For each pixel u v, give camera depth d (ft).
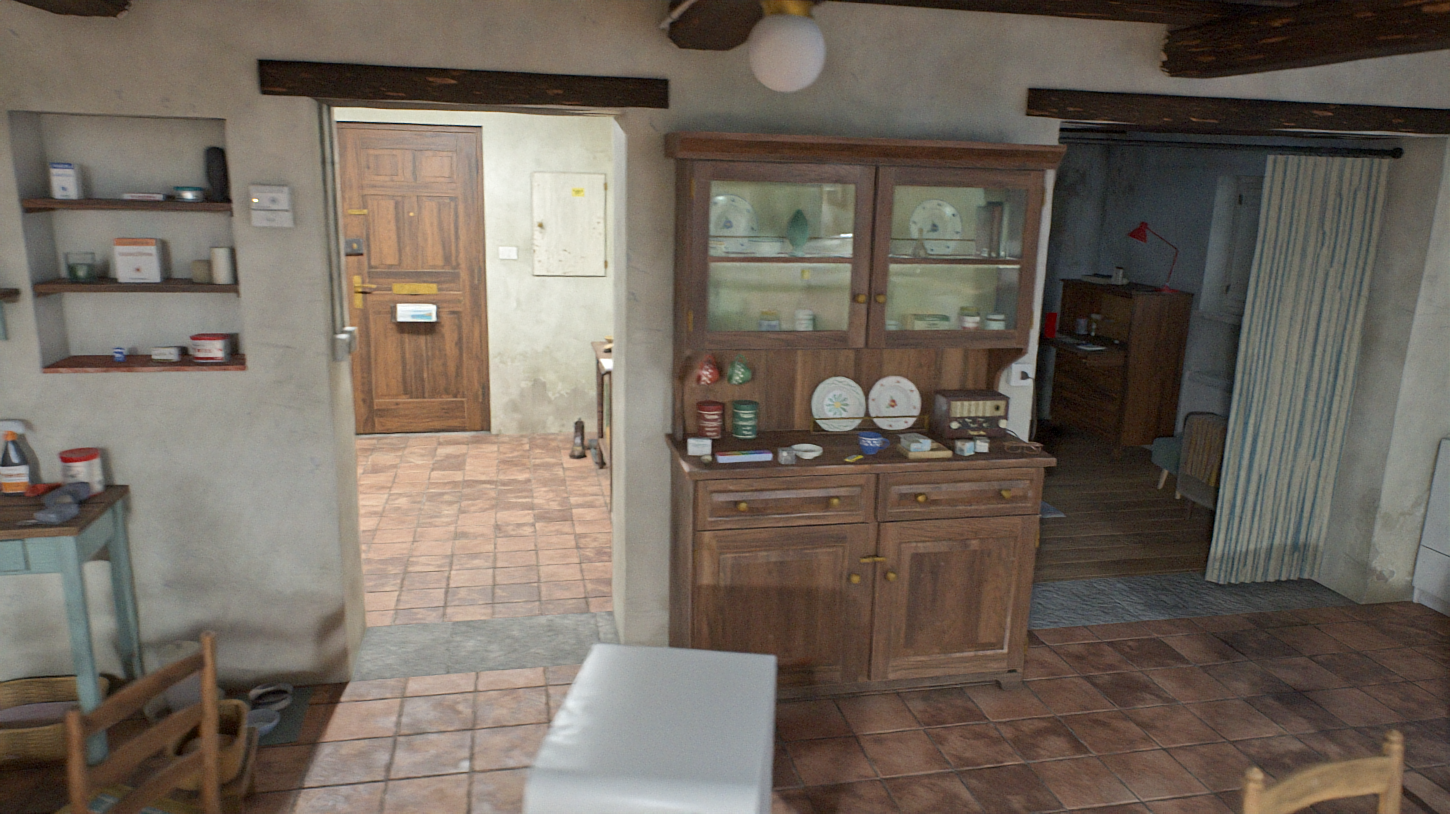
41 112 10.144
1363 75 12.829
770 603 11.051
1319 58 10.033
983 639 11.761
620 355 12.169
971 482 11.258
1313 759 10.807
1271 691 12.237
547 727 10.997
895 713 11.488
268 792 9.748
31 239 10.199
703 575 10.794
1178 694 12.102
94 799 7.835
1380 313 14.432
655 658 6.576
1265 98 12.609
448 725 10.979
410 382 22.522
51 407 10.460
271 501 11.166
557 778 5.288
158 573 11.085
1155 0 11.169
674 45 10.895
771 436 11.902
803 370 12.072
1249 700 12.007
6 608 10.832
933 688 12.092
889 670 11.582
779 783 10.109
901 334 11.279
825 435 12.019
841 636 11.342
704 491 10.568
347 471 12.064
